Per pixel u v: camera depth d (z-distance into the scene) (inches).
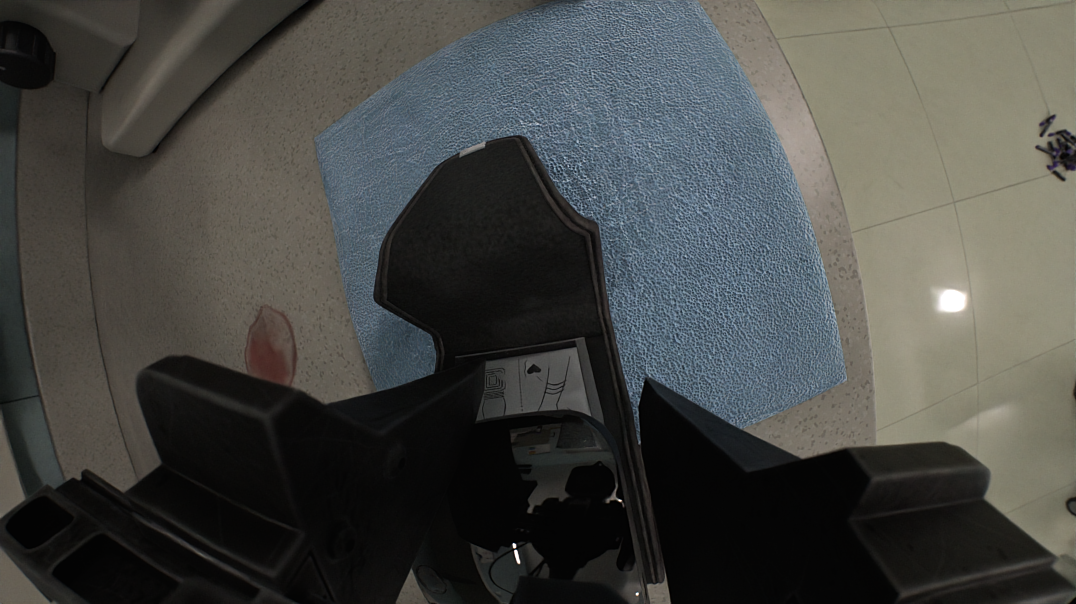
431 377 3.43
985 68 25.52
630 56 5.30
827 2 30.21
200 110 7.59
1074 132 22.73
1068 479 25.14
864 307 4.83
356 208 6.43
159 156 8.19
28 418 7.08
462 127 5.95
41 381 7.51
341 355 6.77
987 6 24.21
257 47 7.00
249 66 7.07
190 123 7.72
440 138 6.04
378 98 6.23
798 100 4.81
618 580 3.00
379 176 6.31
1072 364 24.88
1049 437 26.06
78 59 5.26
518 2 5.63
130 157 8.75
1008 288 27.36
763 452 2.36
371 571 2.10
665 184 5.39
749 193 5.11
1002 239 27.21
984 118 26.43
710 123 5.14
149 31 5.82
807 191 4.94
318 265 6.76
